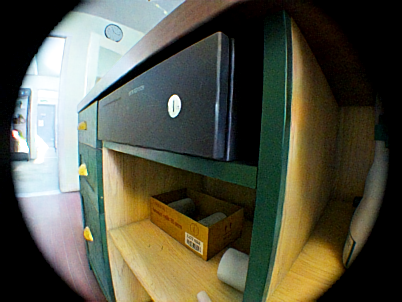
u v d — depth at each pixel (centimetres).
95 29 202.0
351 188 37.2
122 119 27.7
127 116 26.0
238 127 14.9
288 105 11.2
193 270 34.7
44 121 701.7
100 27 206.0
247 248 43.0
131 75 26.0
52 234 108.1
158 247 42.0
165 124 17.9
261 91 17.4
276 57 11.1
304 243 21.3
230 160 14.5
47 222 122.6
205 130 13.6
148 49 19.7
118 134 29.3
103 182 46.8
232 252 31.9
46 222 122.2
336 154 39.8
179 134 16.2
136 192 53.8
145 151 26.0
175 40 15.9
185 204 55.7
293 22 11.4
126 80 28.6
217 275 30.3
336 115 36.3
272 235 11.7
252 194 58.0
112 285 49.4
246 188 59.7
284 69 10.8
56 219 130.5
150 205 54.9
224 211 53.5
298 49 12.3
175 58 16.4
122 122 27.7
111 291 49.0
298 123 13.0
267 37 11.5
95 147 45.5
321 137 21.7
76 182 207.1
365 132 34.7
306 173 16.6
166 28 16.7
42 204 153.7
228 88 13.9
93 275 79.3
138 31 244.9
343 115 38.3
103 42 191.2
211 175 16.0
